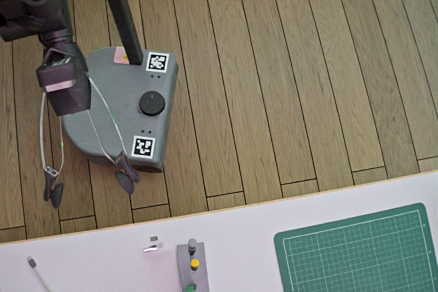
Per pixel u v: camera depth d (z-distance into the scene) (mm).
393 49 1858
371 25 1879
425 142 1780
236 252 962
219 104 1812
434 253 954
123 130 1627
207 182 1753
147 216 1730
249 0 1901
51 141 1787
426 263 950
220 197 1742
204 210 1733
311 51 1855
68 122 1634
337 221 970
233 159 1770
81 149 1618
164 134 1661
